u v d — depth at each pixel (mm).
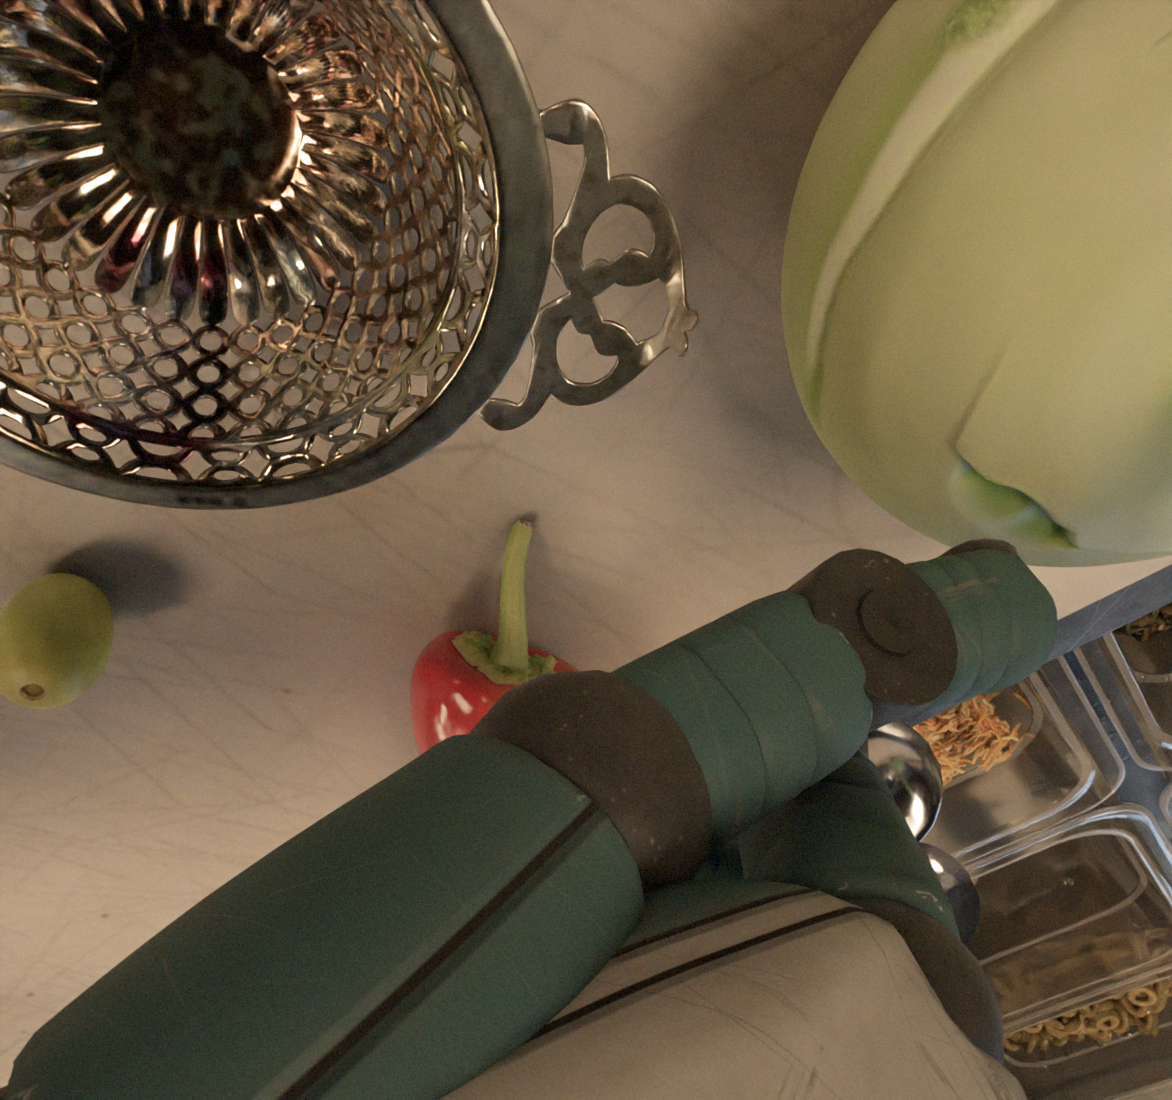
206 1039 55
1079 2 102
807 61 145
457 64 109
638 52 141
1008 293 110
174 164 141
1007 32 104
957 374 117
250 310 148
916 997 69
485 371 133
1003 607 106
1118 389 115
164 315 156
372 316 141
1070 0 103
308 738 226
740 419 184
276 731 222
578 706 80
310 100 137
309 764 231
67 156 136
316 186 144
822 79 147
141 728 216
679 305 127
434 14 105
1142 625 411
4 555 182
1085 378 114
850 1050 64
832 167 123
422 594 202
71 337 157
